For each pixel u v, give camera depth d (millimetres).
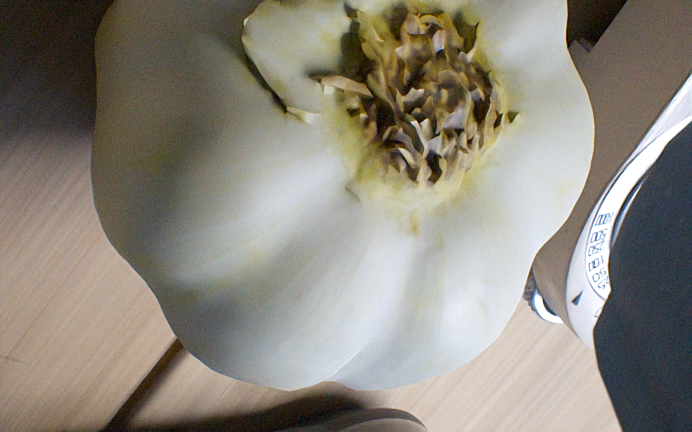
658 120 185
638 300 65
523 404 240
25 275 173
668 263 64
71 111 163
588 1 194
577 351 239
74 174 168
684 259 63
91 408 191
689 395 59
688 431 59
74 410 189
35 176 165
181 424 201
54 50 157
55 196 168
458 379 227
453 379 226
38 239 171
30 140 162
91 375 187
